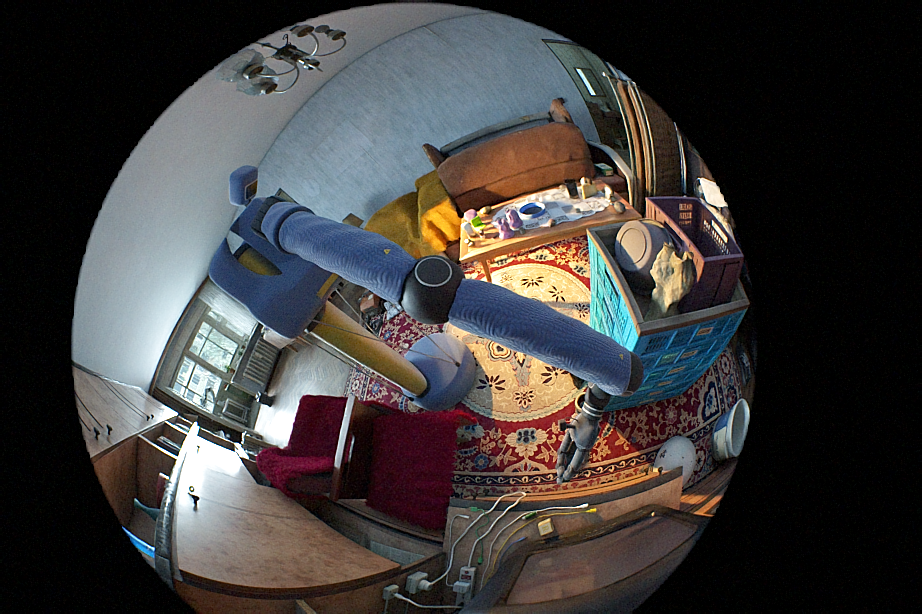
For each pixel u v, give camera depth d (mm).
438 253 1894
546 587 149
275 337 3190
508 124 1097
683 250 166
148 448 311
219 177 1061
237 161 1123
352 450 1023
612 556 126
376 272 334
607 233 425
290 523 502
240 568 142
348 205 2389
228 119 425
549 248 1471
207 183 938
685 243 147
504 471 967
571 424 409
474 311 305
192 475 405
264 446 2248
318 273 679
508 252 1176
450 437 898
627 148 1093
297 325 701
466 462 1121
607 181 892
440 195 1646
